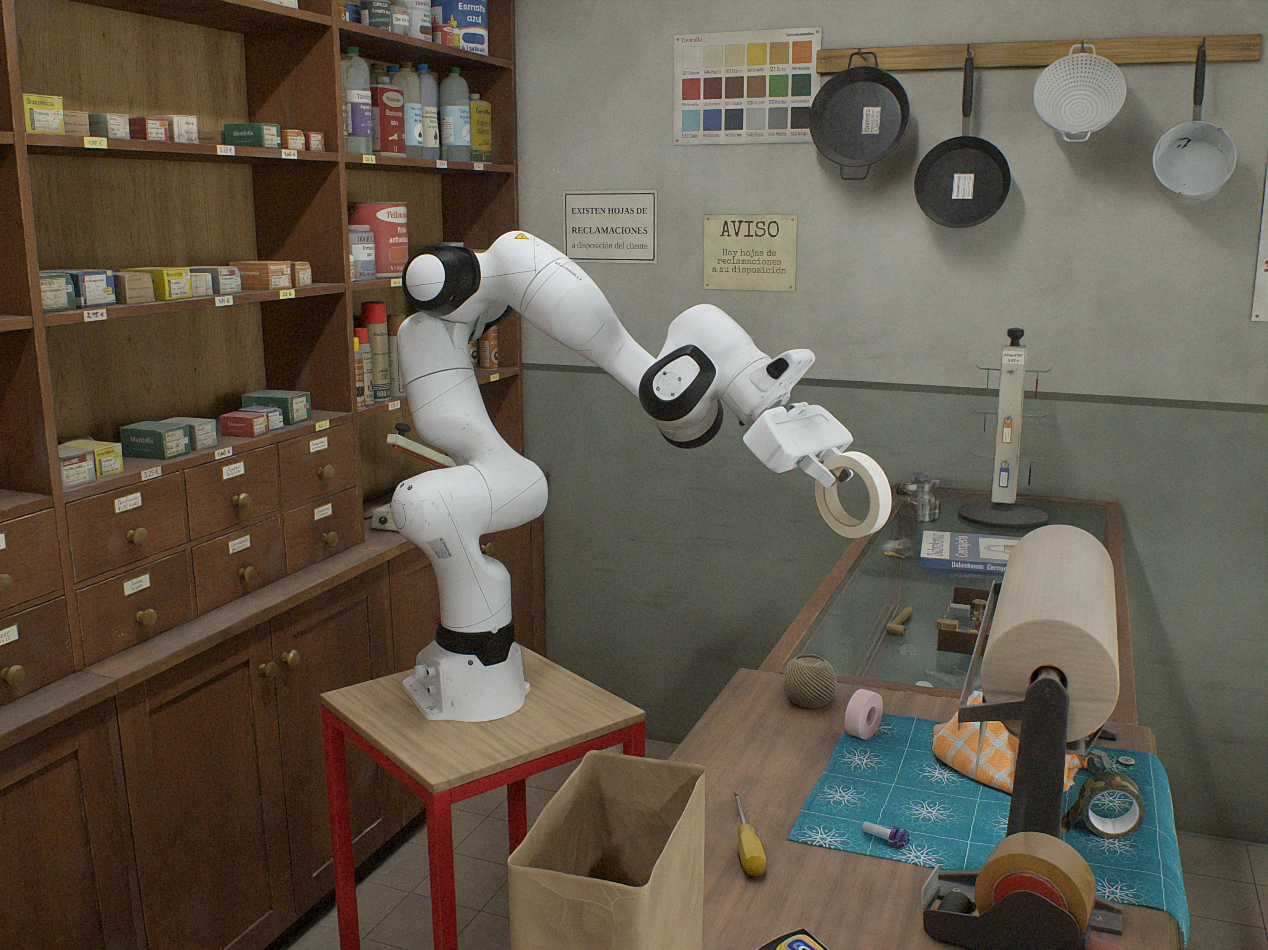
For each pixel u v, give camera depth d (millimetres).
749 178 3133
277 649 2415
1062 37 2765
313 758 2577
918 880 1272
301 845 2546
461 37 3138
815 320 3148
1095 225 2829
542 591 3631
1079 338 2899
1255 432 2788
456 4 3116
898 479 3155
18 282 1846
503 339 3494
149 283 2118
